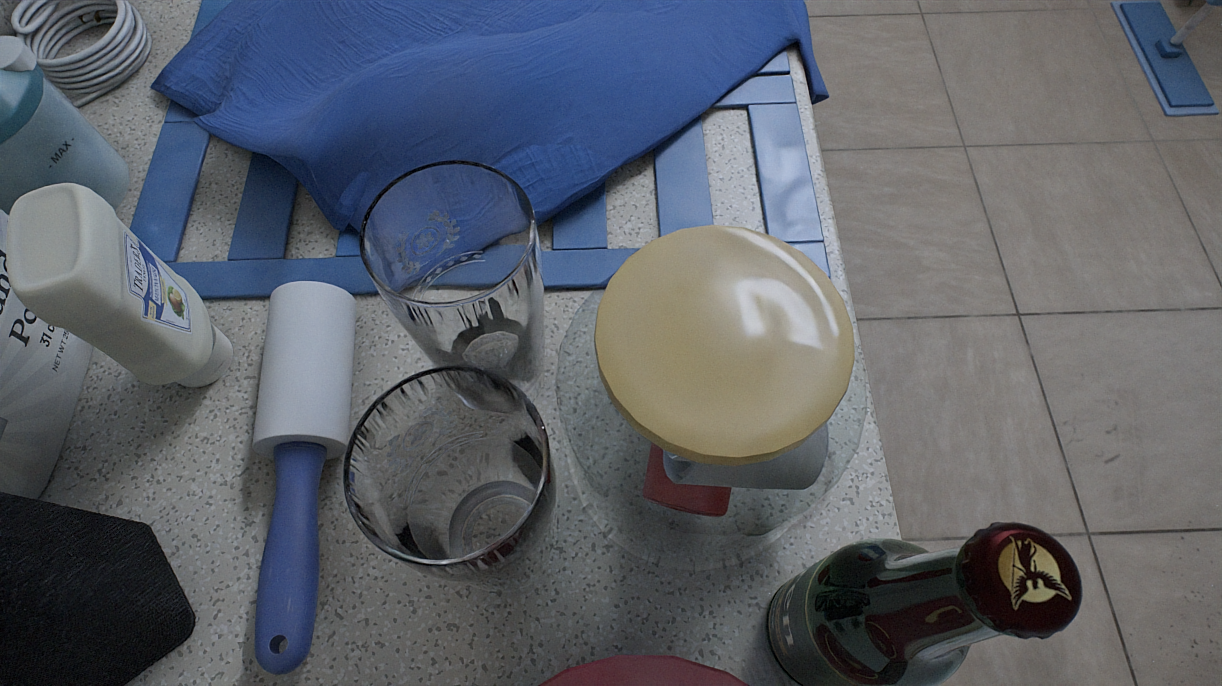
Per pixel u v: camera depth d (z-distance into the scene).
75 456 0.444
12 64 0.441
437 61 0.502
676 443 0.276
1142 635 1.227
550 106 0.503
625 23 0.556
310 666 0.390
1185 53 1.799
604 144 0.512
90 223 0.347
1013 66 1.813
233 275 0.495
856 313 1.508
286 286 0.437
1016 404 1.414
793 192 0.520
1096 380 1.435
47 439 0.432
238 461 0.441
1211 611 1.242
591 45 0.530
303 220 0.520
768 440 0.276
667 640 0.394
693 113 0.543
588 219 0.512
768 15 0.594
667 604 0.402
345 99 0.474
